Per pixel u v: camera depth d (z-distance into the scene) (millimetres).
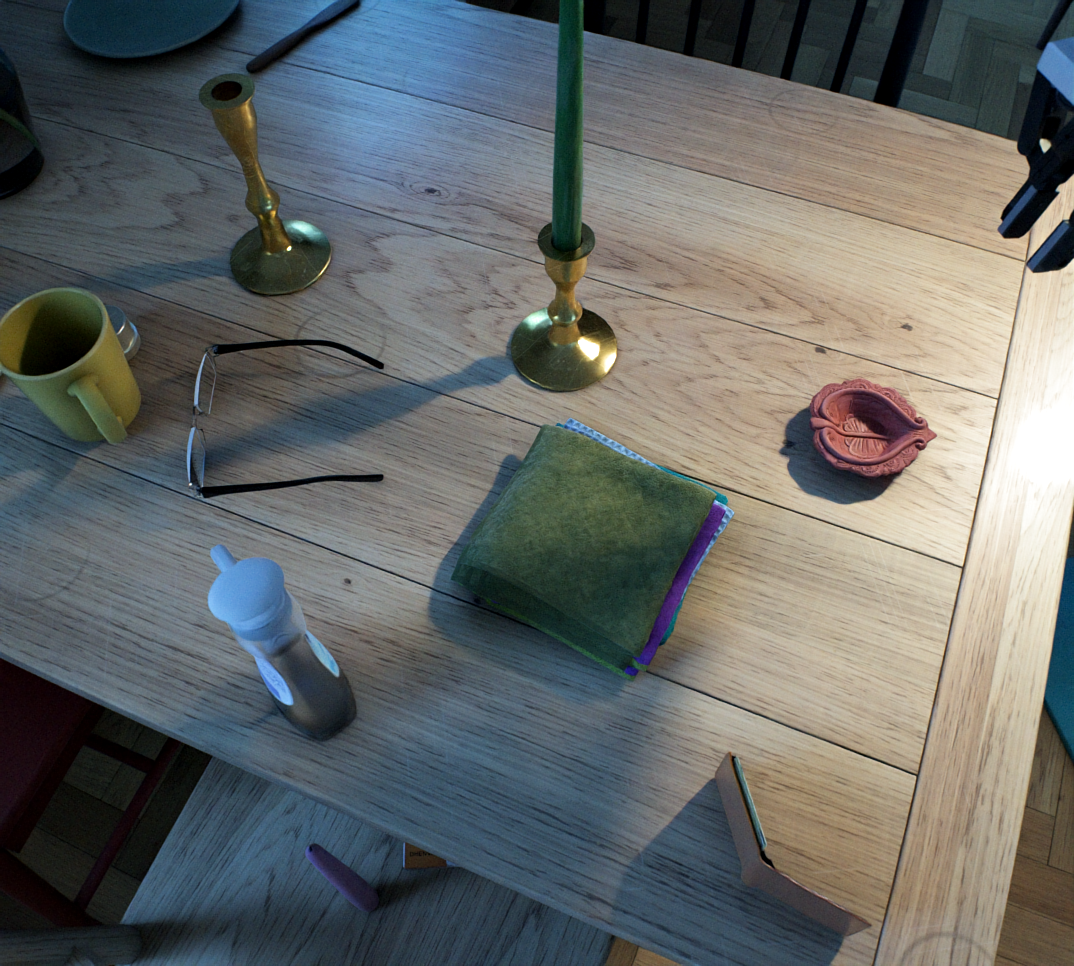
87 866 1315
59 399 688
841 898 580
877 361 781
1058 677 1409
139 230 871
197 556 705
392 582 691
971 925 570
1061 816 1321
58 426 731
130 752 1194
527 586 653
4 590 694
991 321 800
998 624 666
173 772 1379
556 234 676
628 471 690
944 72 2122
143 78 982
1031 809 1328
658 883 587
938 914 574
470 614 677
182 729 640
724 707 641
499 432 754
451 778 621
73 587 694
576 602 646
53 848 1328
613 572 654
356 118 941
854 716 636
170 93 968
